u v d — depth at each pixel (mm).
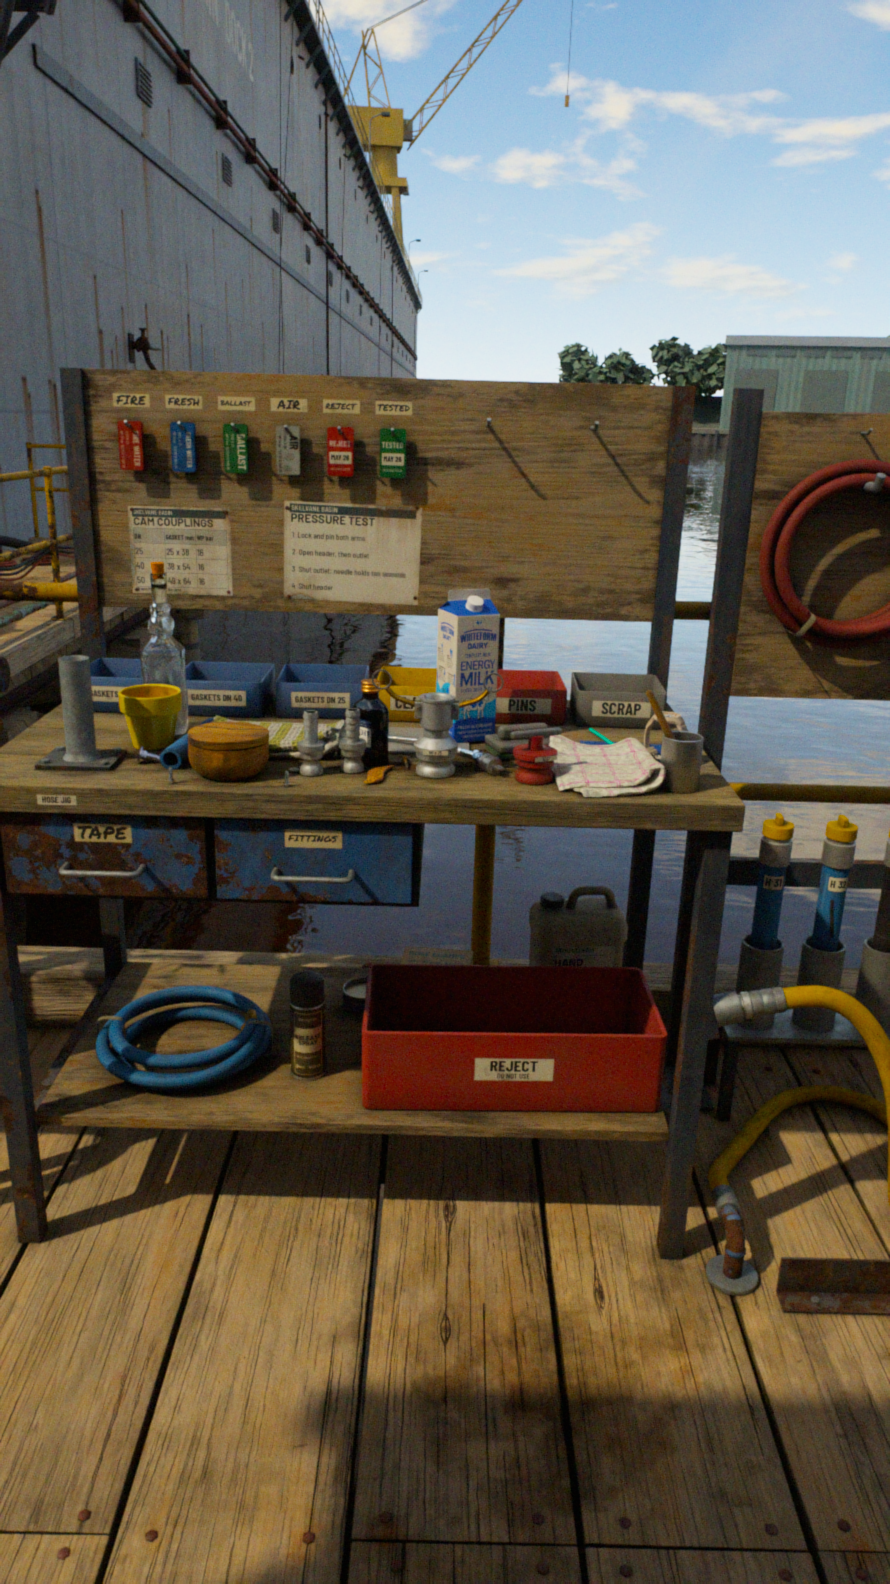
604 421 2109
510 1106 1981
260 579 2208
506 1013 2206
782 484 2150
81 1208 2082
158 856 1741
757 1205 2144
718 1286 1927
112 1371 1732
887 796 2539
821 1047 2689
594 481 2144
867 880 2433
